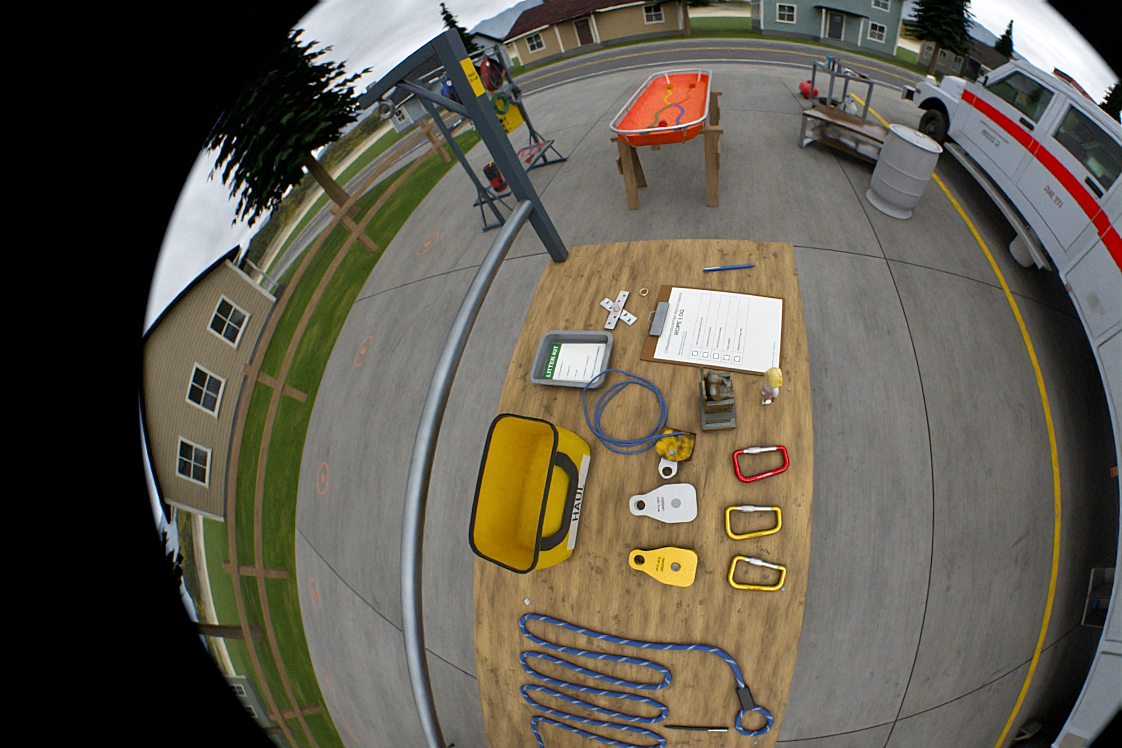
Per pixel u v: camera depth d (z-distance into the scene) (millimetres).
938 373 1479
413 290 2261
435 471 1564
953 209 2029
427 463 410
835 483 1353
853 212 2006
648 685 443
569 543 532
